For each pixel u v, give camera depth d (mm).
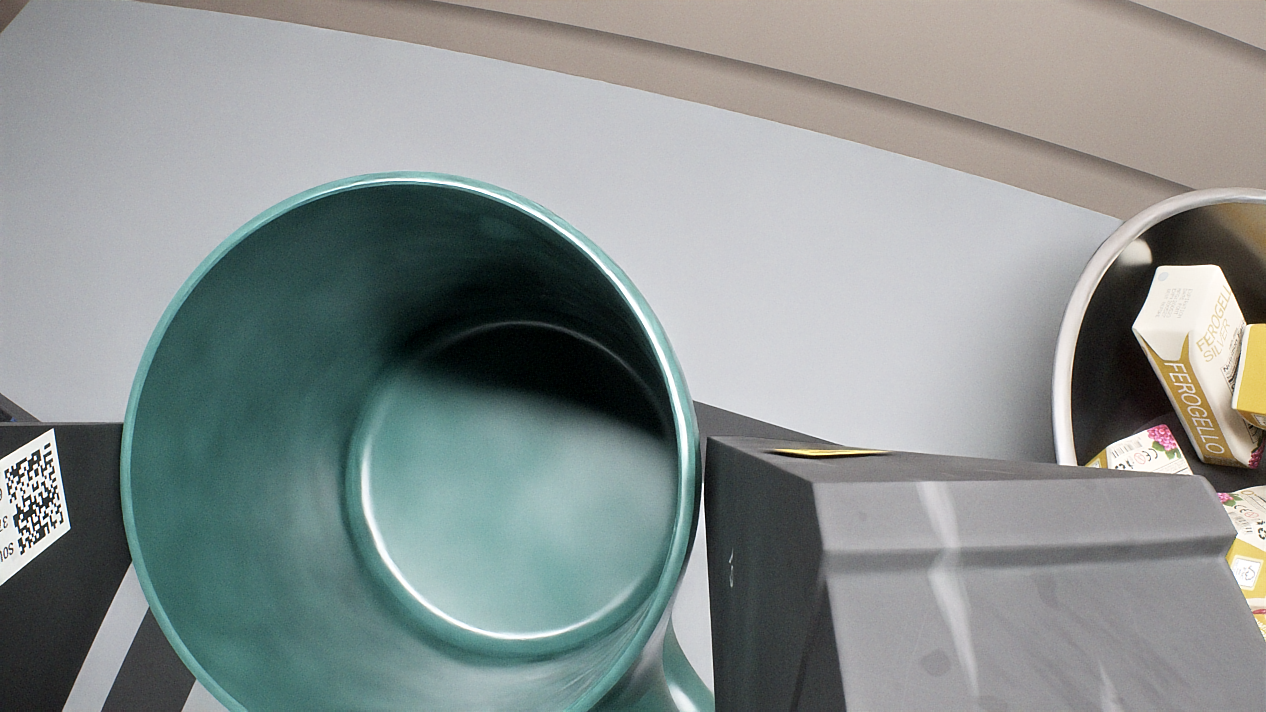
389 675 171
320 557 194
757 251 495
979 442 441
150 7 610
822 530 50
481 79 559
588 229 503
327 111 550
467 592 221
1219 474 429
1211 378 376
